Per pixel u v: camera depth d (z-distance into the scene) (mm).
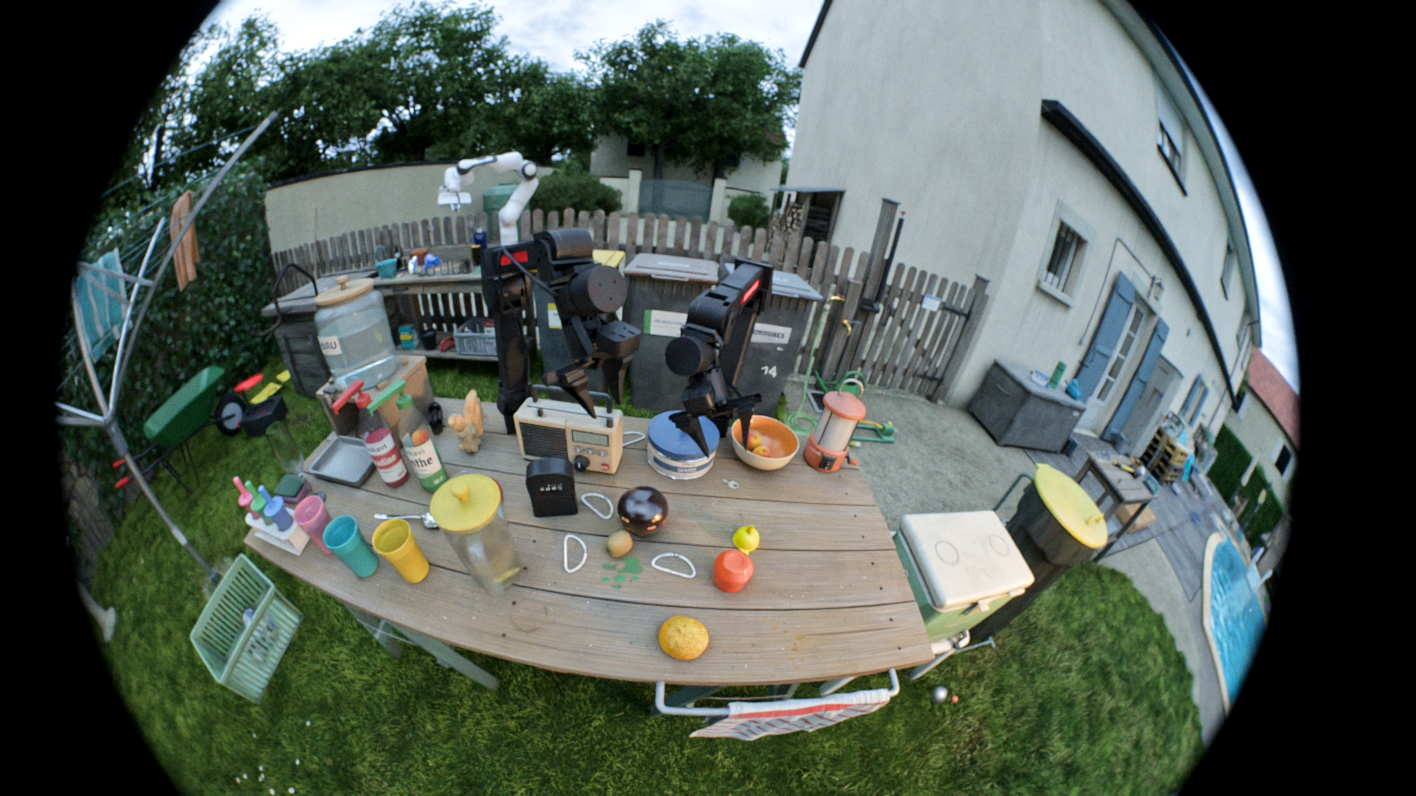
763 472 846
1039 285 2114
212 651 435
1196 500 2012
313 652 764
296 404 1935
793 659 490
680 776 795
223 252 1365
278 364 2348
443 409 904
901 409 2773
